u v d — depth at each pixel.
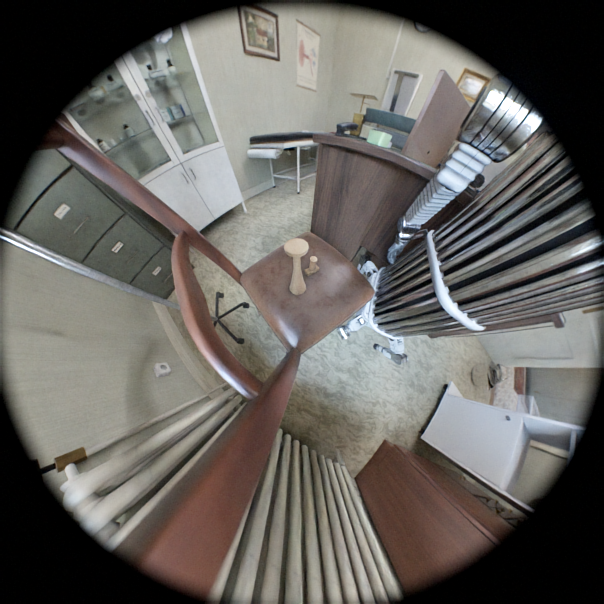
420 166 0.185
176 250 0.136
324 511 0.150
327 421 0.589
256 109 0.518
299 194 1.376
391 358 0.544
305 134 0.710
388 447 0.458
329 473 0.327
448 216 0.242
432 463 0.324
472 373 0.599
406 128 0.196
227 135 0.600
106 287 0.351
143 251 0.492
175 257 0.132
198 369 0.620
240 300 0.841
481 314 0.132
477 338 0.723
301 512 0.151
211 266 0.949
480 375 0.521
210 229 1.139
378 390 0.644
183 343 0.693
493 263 0.085
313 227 0.750
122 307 0.407
